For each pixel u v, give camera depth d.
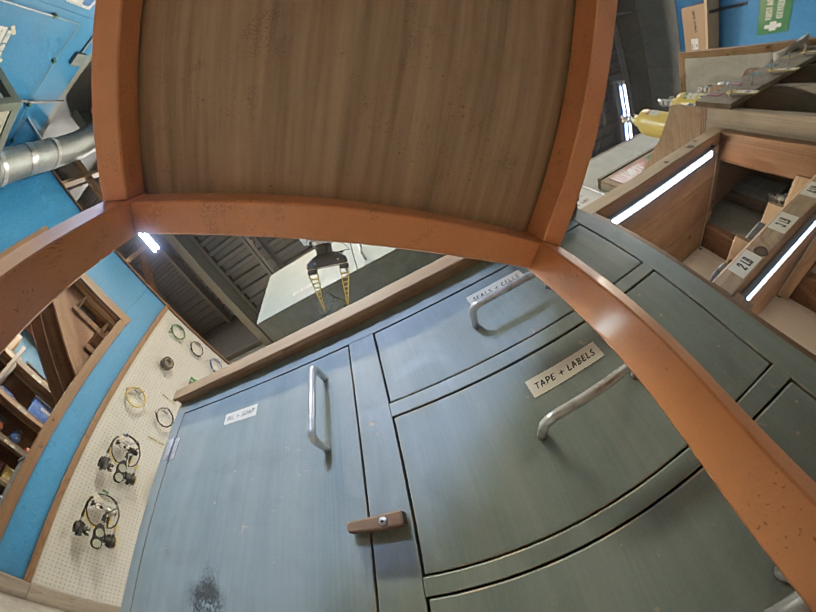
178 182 0.213
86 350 1.517
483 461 0.205
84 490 0.964
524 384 0.232
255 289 3.209
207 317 4.843
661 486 0.081
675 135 0.334
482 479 0.193
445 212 0.238
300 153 0.207
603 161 0.957
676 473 0.076
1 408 1.490
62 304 1.451
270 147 0.202
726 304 0.095
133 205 0.191
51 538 0.628
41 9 0.430
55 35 0.643
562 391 0.200
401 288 0.425
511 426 0.212
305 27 0.146
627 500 0.096
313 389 0.352
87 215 0.154
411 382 0.322
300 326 1.143
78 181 1.799
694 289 0.134
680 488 0.068
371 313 0.455
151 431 1.611
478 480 0.194
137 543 0.311
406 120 0.191
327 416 0.354
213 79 0.165
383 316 0.444
